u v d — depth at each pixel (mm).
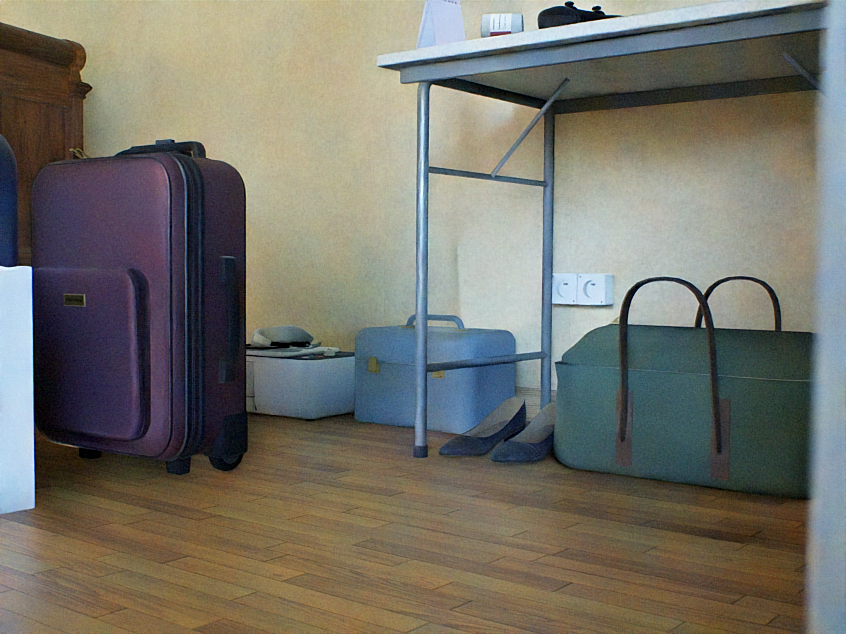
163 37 3107
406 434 2156
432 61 1808
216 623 1012
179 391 1643
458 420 2158
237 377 1744
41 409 1772
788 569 1209
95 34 3313
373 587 1129
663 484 1678
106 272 1647
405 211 2563
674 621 1028
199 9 3003
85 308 1681
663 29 1551
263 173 2865
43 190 1792
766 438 1579
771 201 2007
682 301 2126
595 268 2246
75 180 1741
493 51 1719
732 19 1485
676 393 1666
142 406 1638
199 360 1677
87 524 1391
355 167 2658
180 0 3053
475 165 2429
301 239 2785
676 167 2124
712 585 1146
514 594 1109
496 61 1738
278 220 2836
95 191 1711
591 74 1917
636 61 1793
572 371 1776
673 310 2139
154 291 1639
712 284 1908
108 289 1645
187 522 1406
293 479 1694
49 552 1255
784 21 1443
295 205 2794
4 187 1577
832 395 131
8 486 1452
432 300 2521
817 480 132
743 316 2049
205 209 1672
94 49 3319
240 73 2907
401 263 2577
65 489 1606
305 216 2773
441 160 2489
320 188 2736
